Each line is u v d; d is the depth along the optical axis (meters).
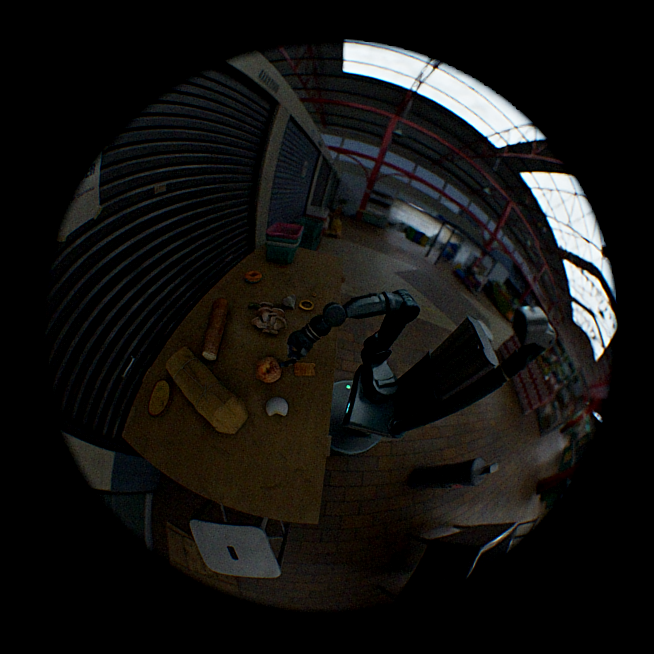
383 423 0.553
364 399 0.610
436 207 10.166
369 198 7.026
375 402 0.609
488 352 0.300
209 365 0.467
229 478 0.261
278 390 0.490
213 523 0.160
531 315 0.130
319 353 0.630
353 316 0.447
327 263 1.187
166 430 0.267
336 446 0.801
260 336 0.610
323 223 2.604
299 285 0.900
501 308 6.017
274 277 0.899
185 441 0.278
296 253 1.191
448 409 0.331
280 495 0.271
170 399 0.327
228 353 0.521
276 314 0.627
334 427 0.882
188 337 0.502
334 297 0.903
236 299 0.707
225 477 0.259
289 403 0.471
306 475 0.331
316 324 0.449
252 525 0.211
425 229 11.003
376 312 0.449
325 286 0.957
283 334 0.646
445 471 0.623
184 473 0.210
